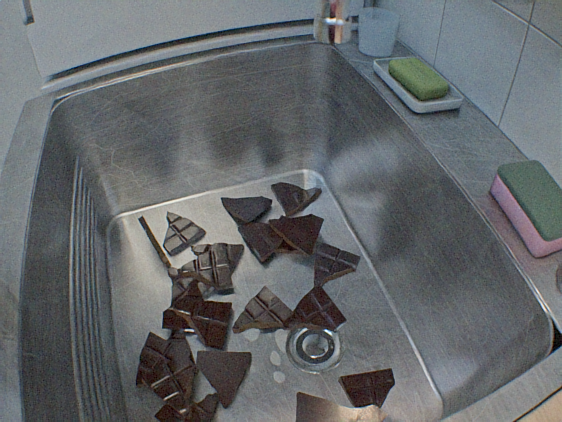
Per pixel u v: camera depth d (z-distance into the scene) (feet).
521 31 1.197
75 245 1.525
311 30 2.084
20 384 0.803
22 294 0.997
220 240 2.201
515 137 1.421
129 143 2.023
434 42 1.742
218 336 1.772
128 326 1.840
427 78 1.569
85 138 1.889
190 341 1.807
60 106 1.678
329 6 0.766
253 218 2.234
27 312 0.995
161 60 1.855
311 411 1.542
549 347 0.900
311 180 2.510
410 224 1.662
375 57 1.866
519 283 1.079
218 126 2.152
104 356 1.499
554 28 1.038
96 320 1.534
